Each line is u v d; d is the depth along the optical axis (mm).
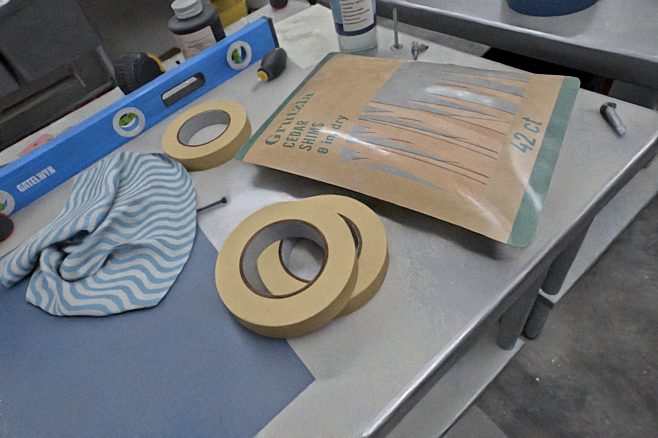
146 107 626
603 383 992
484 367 865
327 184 468
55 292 417
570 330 1090
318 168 435
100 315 408
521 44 550
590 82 929
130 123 673
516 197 350
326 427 298
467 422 1009
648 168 1057
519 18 556
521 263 347
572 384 1007
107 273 447
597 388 988
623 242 1215
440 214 363
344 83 504
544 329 1108
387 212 419
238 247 370
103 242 467
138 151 610
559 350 1064
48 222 545
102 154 617
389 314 345
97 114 601
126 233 482
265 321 313
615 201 1018
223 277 351
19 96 2335
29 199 581
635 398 957
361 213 395
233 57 728
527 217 340
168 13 2602
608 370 1007
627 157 395
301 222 372
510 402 1014
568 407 977
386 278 368
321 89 515
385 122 426
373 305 354
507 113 407
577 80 443
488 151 379
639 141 404
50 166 577
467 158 377
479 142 386
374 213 391
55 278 428
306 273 393
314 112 478
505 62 1170
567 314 1118
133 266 447
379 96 459
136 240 451
